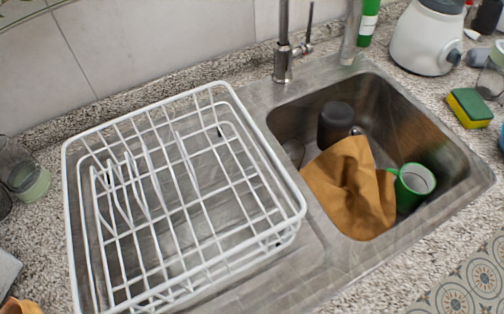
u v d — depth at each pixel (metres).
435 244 0.433
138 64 0.590
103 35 0.513
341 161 0.640
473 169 0.507
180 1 0.538
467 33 0.774
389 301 0.390
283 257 0.437
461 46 0.606
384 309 0.385
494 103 0.612
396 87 0.647
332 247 0.439
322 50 0.745
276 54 0.617
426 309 1.169
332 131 0.610
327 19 0.739
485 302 1.156
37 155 0.581
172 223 0.481
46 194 0.522
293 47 0.628
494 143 0.543
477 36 0.759
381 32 0.790
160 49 0.590
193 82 0.667
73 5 0.451
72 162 0.561
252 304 0.403
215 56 0.666
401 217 0.646
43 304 0.403
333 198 0.646
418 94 0.634
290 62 0.635
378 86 0.694
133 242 0.462
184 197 0.508
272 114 0.638
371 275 0.413
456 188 0.486
